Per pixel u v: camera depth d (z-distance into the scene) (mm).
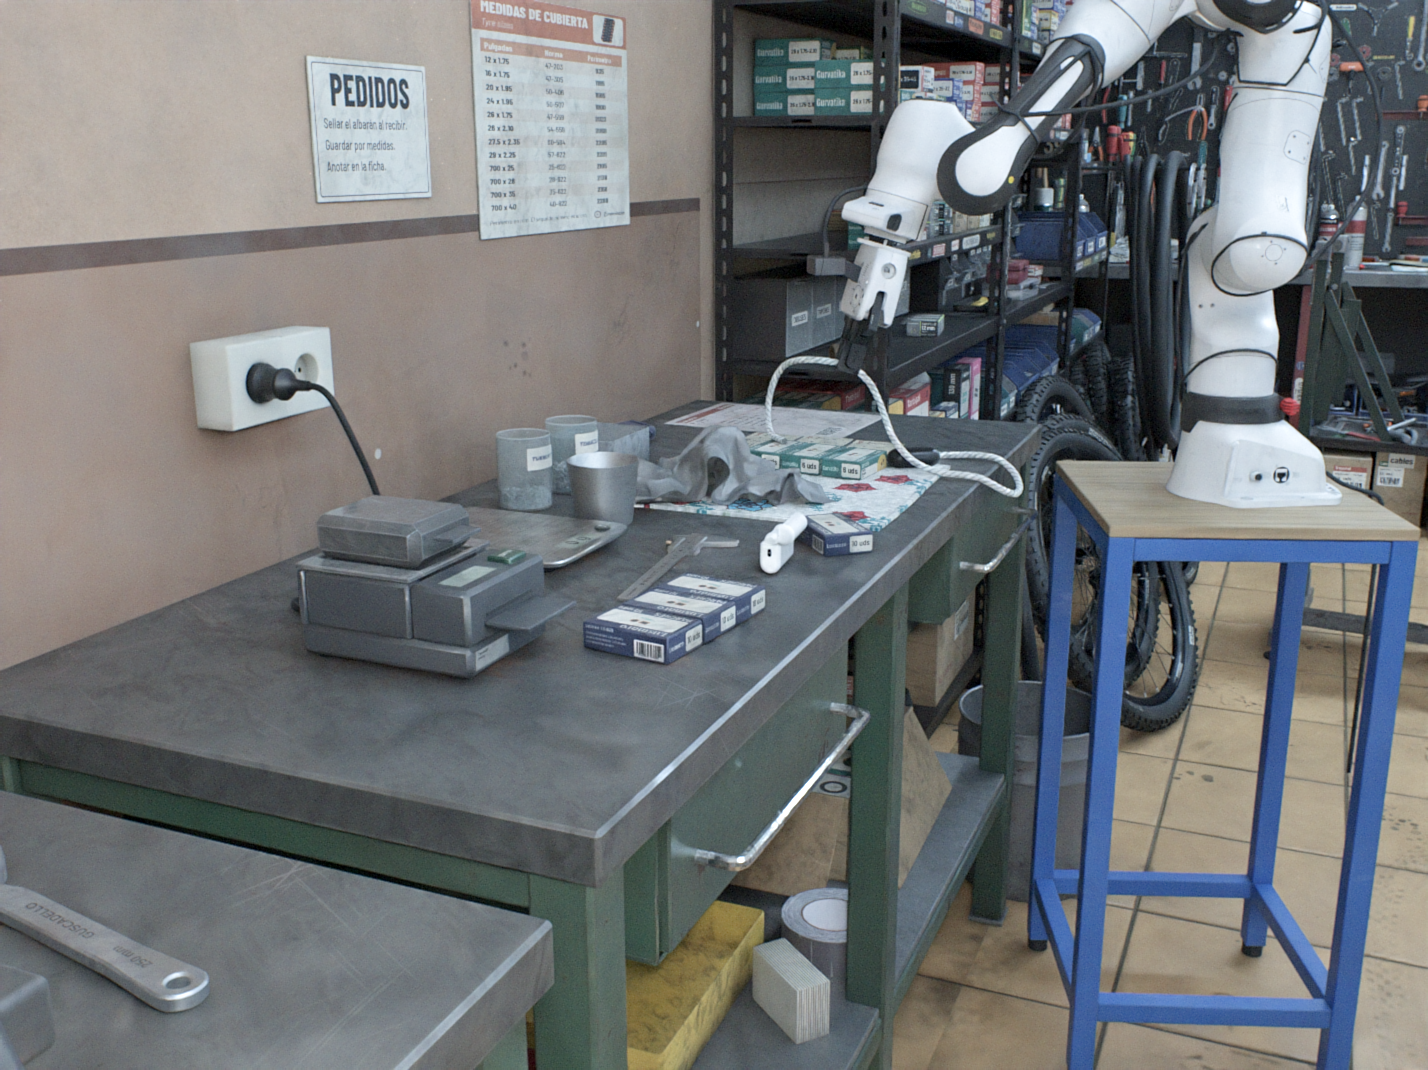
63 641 1238
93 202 1220
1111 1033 2097
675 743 1021
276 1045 636
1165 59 5321
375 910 749
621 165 2107
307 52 1451
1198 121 5327
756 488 1688
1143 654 3500
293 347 1409
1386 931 2369
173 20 1282
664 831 1012
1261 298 1872
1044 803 2240
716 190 2426
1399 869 2577
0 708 1089
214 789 1011
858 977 1686
